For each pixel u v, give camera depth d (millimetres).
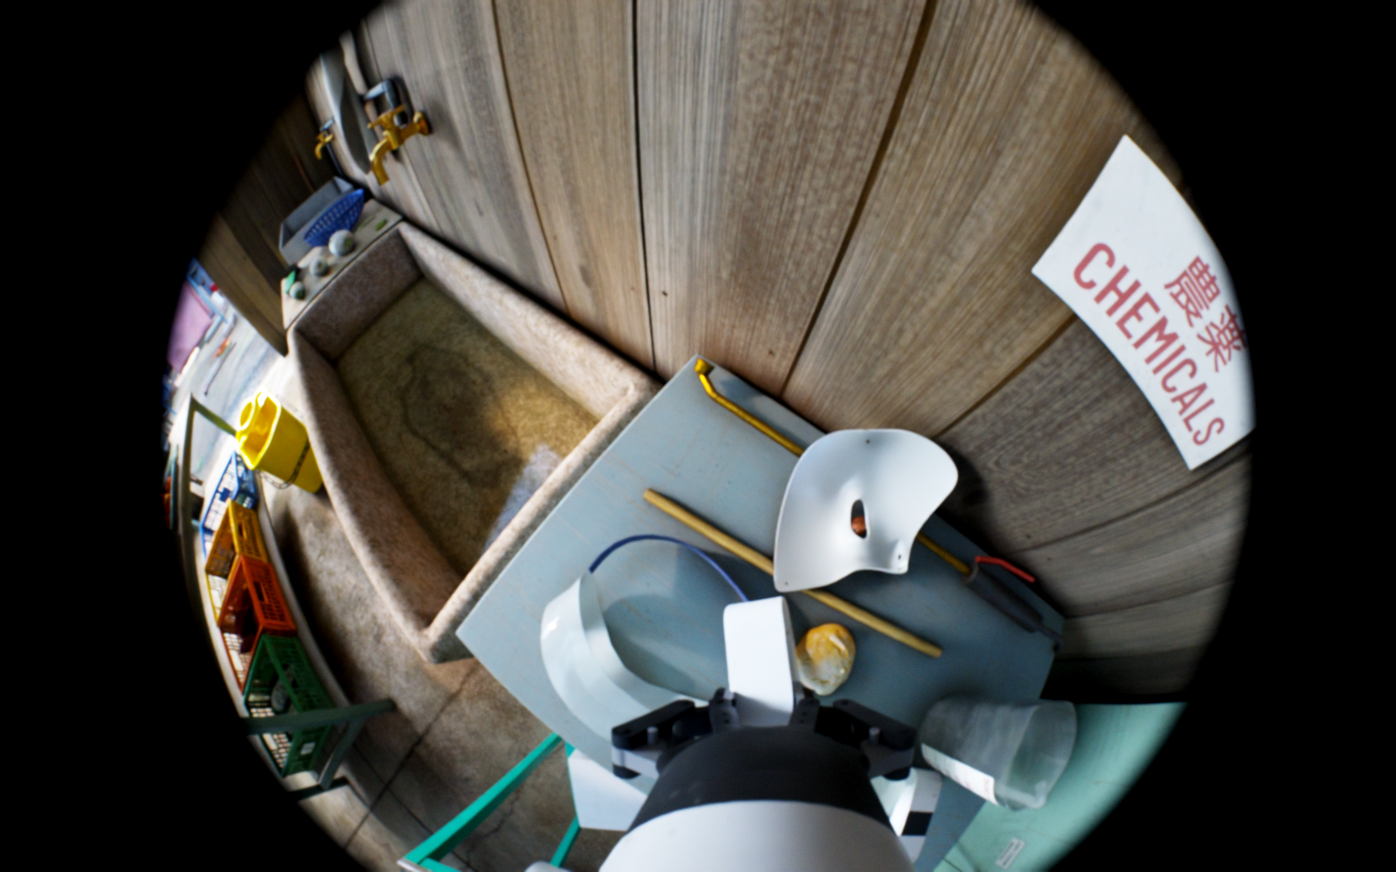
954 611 300
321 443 428
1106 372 133
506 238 495
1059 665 384
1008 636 285
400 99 281
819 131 156
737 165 211
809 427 378
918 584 312
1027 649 276
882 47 92
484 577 381
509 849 577
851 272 227
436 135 349
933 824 187
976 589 293
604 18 134
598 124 233
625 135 233
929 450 282
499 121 272
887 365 270
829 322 277
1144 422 123
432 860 127
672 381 390
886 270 208
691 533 324
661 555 314
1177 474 109
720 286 326
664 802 57
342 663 771
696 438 364
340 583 915
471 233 572
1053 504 233
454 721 795
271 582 658
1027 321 160
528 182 349
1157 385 94
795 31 108
